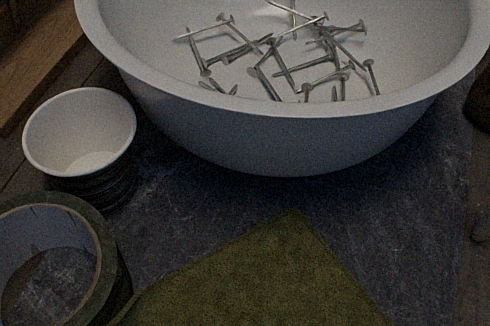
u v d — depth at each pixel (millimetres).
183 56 479
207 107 270
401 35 458
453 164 411
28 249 345
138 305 322
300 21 514
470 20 333
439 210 382
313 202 387
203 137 326
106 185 342
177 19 487
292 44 497
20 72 457
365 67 474
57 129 370
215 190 393
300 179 400
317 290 337
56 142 374
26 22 508
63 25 503
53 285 340
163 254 358
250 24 513
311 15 514
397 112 302
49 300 333
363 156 348
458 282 345
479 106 417
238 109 266
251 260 351
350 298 333
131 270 349
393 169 407
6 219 311
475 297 337
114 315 294
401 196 390
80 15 320
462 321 326
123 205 380
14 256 338
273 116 263
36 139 349
